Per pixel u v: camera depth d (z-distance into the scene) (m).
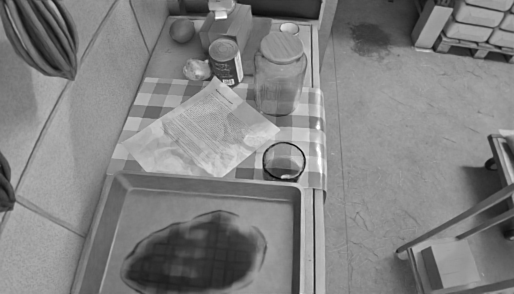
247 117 0.685
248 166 0.622
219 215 0.569
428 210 1.676
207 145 0.646
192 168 0.617
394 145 1.893
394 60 2.284
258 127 0.671
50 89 0.427
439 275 1.264
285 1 0.887
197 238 0.544
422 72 2.227
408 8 2.649
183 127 0.668
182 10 0.952
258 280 0.512
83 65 0.504
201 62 0.705
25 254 0.393
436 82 2.179
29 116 0.389
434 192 1.732
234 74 0.686
